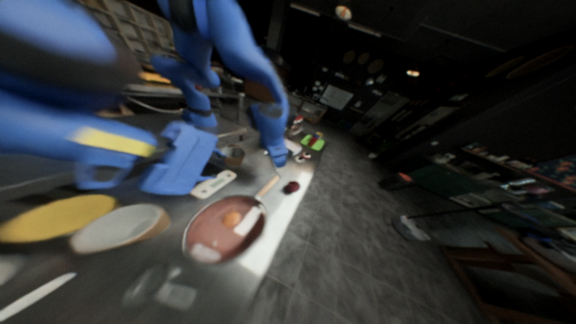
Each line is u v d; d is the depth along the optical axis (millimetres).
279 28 3294
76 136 122
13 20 70
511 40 2192
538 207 2202
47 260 213
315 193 1531
